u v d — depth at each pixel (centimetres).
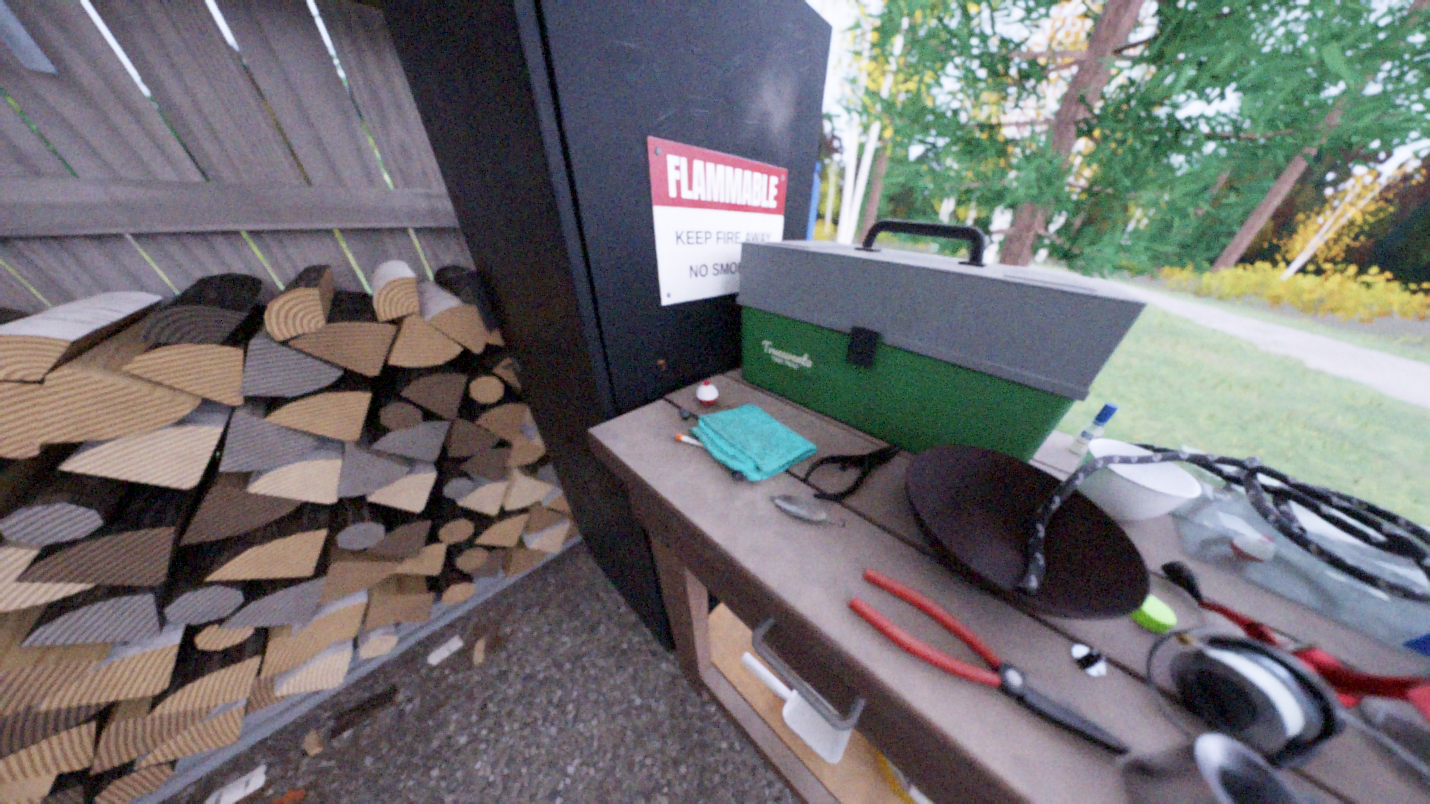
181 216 55.4
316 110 63.6
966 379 31.4
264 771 64.4
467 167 41.3
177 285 59.6
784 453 35.4
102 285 53.6
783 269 39.6
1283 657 16.3
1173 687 19.3
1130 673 20.2
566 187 29.1
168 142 53.1
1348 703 15.7
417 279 87.0
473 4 24.7
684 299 44.5
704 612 56.1
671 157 34.8
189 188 54.9
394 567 72.8
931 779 24.4
